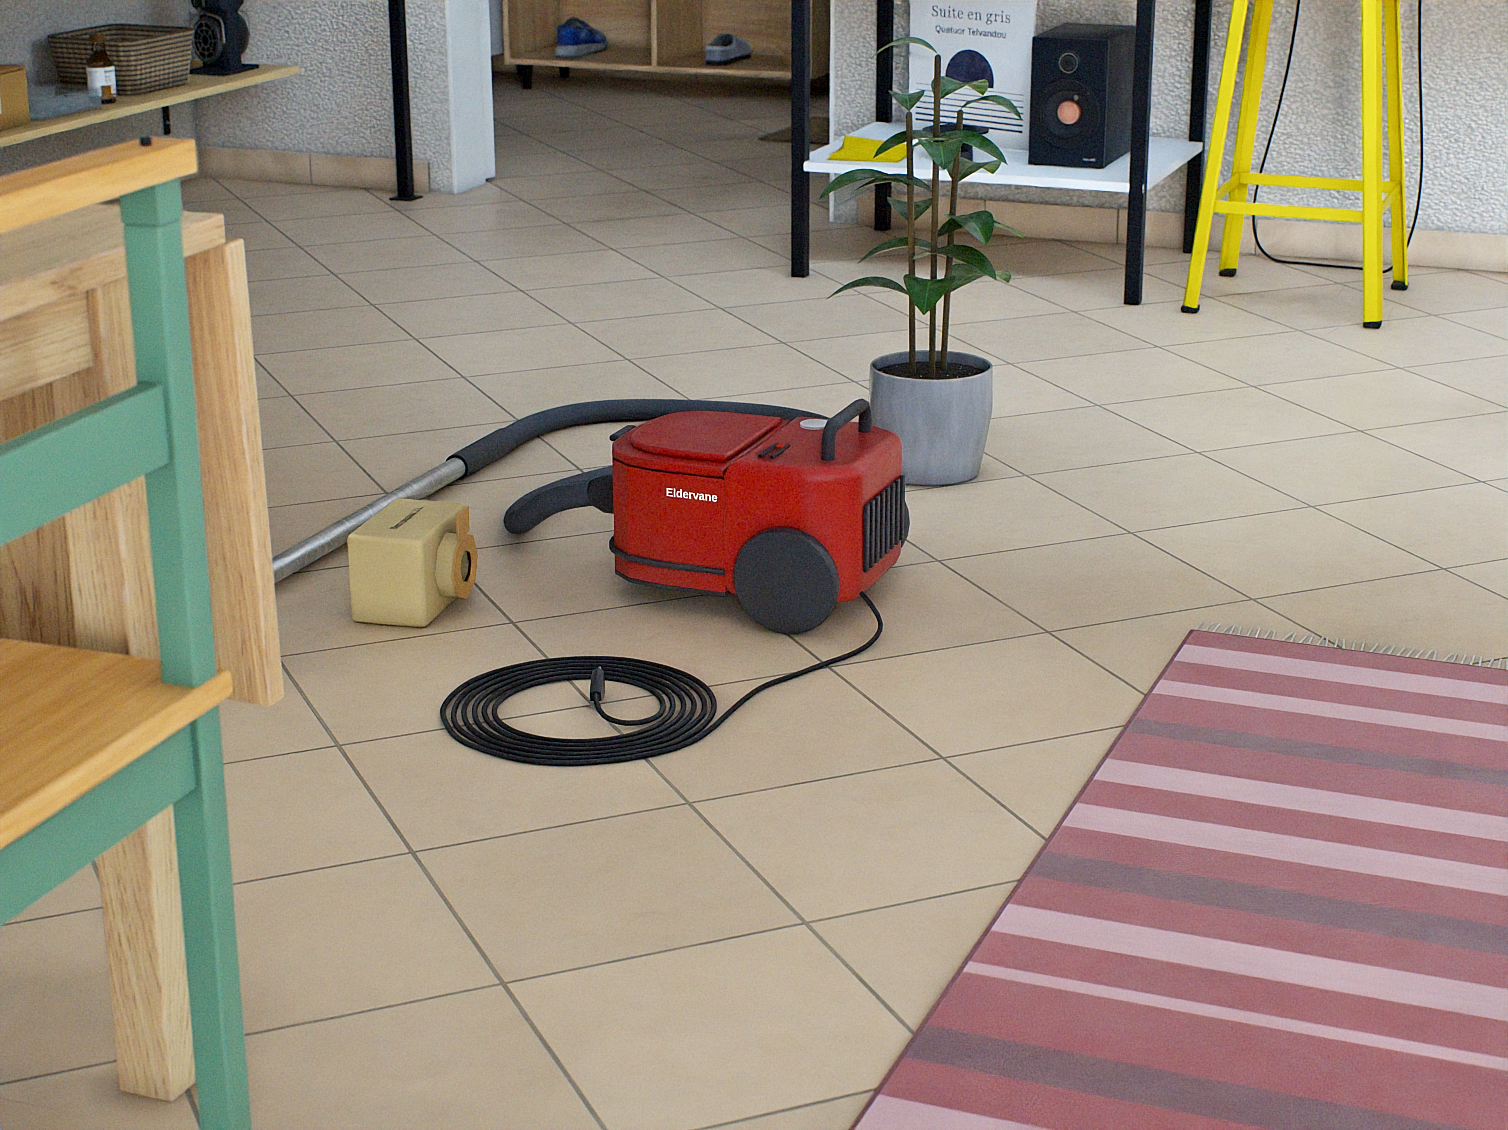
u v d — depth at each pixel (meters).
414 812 2.714
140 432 1.748
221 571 2.100
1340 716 2.944
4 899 1.656
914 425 3.782
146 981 2.120
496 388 4.385
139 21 6.067
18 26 5.654
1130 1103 2.136
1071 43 4.975
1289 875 2.548
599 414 4.158
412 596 3.238
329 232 5.680
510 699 3.020
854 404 3.279
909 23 5.561
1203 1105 2.133
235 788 2.776
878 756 2.852
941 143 3.645
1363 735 2.890
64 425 1.668
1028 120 5.203
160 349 1.762
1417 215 5.149
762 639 3.209
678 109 7.360
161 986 2.117
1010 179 4.978
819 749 2.872
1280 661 3.113
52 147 5.816
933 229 3.744
